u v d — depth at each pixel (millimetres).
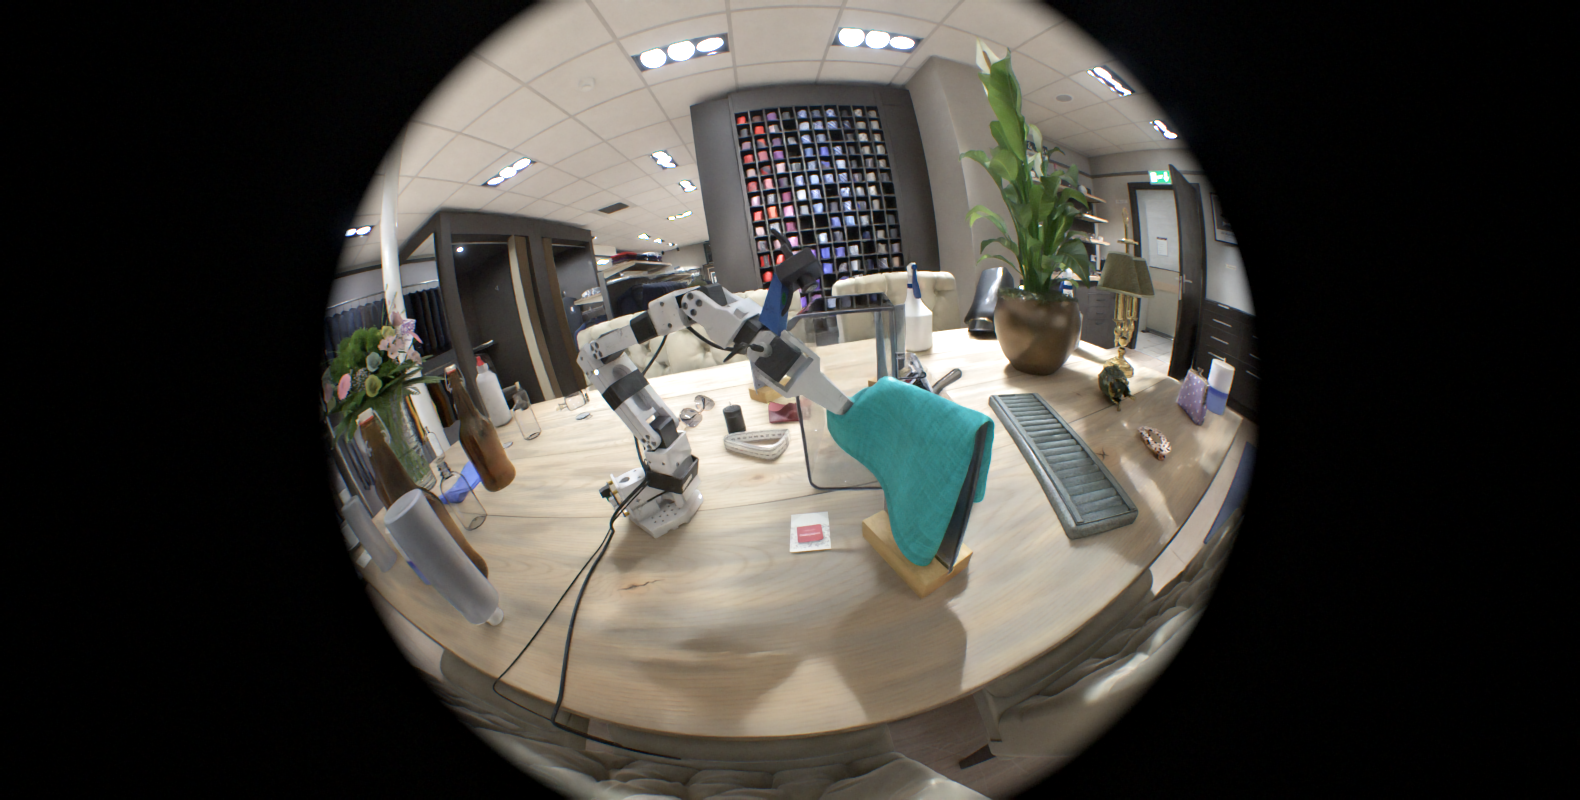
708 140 1690
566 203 2790
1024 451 362
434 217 1200
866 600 237
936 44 950
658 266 3350
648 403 348
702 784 142
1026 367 593
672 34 796
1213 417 225
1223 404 204
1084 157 2014
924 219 1985
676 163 2789
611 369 313
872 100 1589
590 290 2545
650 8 538
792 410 586
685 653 199
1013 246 519
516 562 283
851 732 257
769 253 2170
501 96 637
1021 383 574
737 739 134
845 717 136
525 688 123
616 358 326
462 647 130
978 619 187
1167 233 1885
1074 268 370
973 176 1475
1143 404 370
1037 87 1076
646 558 311
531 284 2788
